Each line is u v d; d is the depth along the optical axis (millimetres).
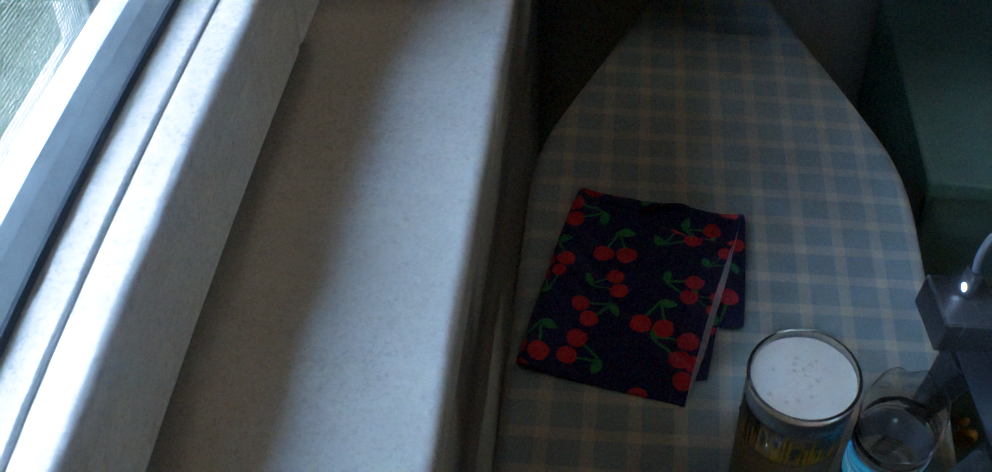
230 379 469
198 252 433
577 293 951
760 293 959
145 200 399
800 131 1102
